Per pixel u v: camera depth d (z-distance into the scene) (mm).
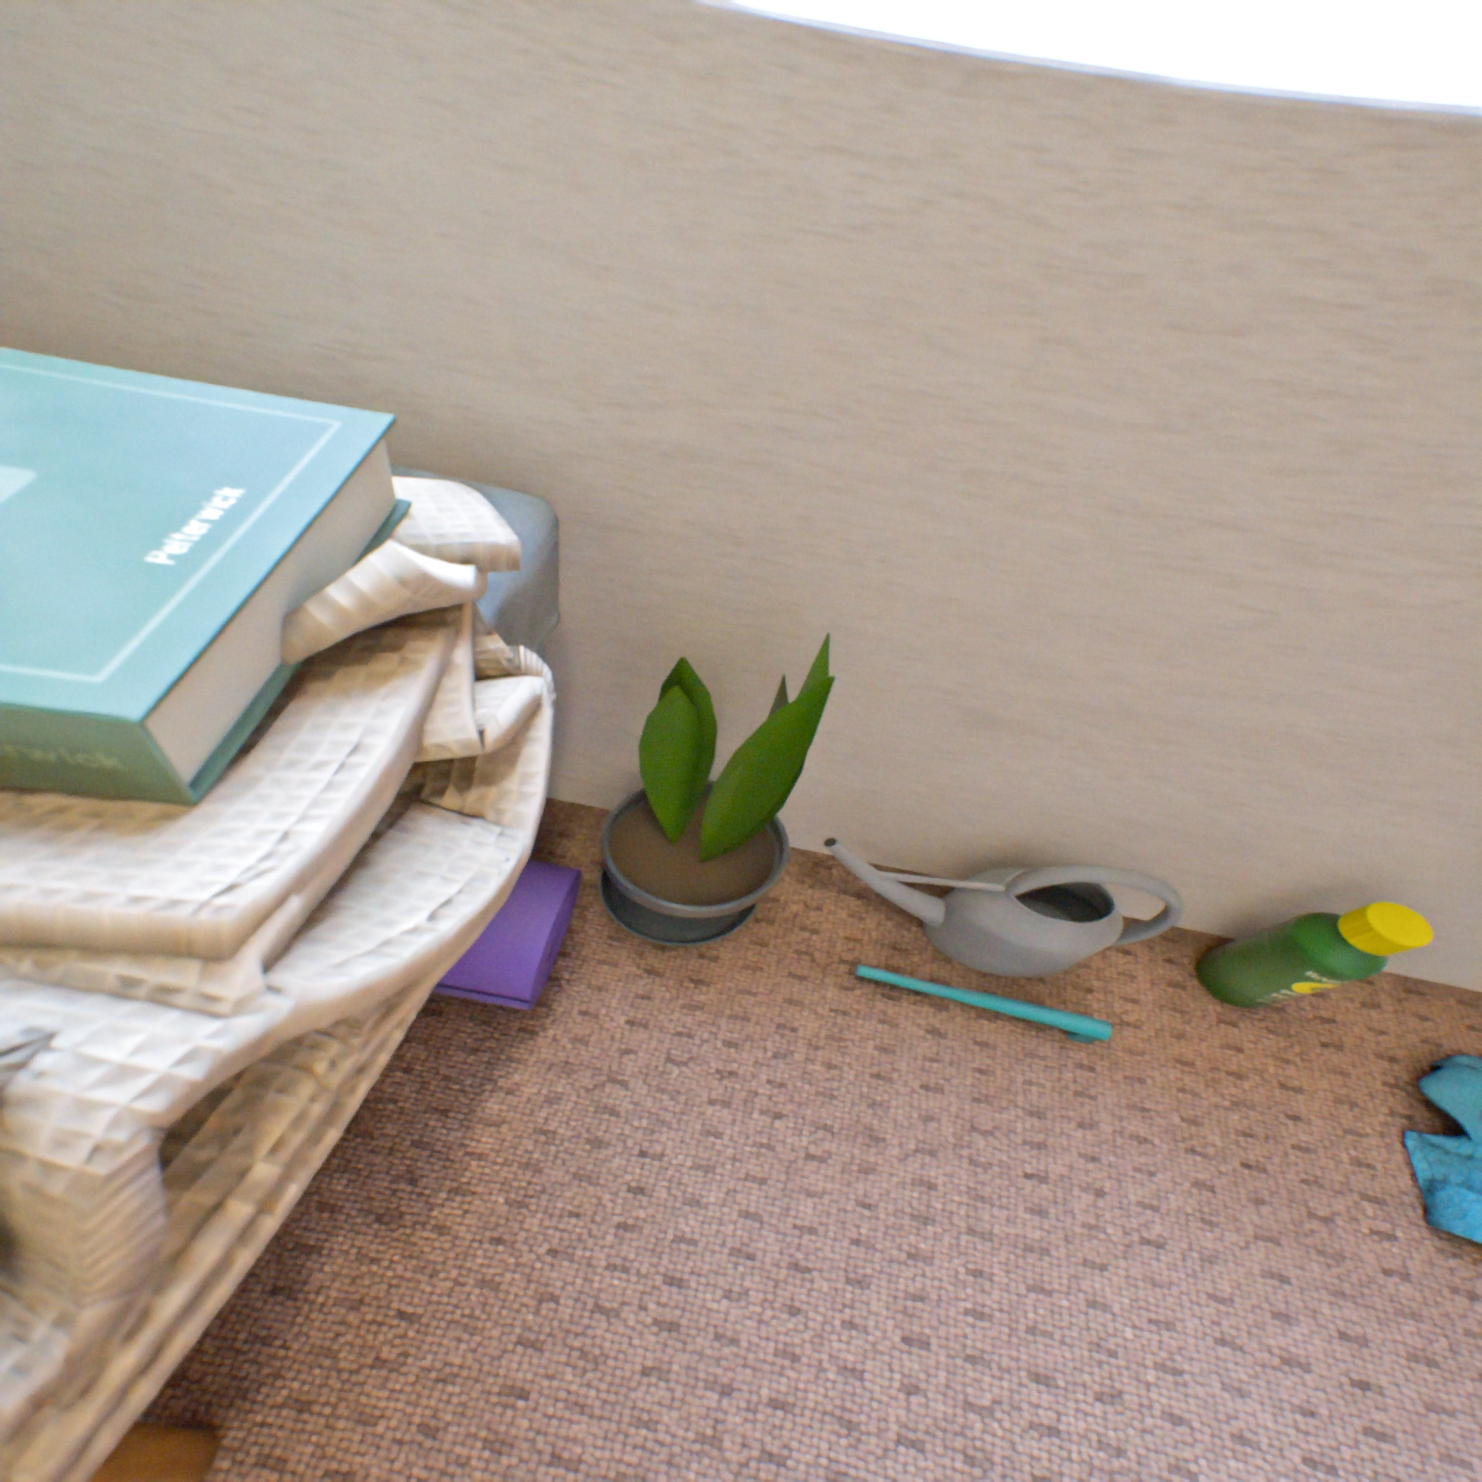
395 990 196
